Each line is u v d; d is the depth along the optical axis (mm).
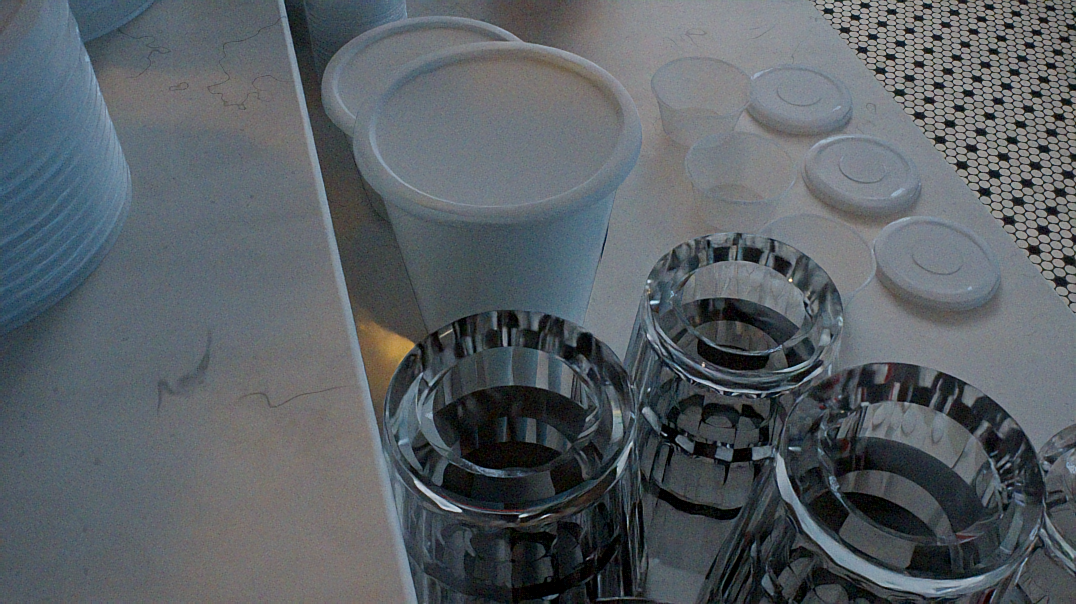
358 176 624
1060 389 513
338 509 216
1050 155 2072
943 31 2373
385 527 213
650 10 746
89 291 258
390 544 210
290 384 238
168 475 221
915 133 650
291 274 262
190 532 212
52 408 233
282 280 260
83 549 209
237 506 216
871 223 594
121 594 203
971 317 545
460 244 412
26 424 230
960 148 2087
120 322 251
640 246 582
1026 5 2451
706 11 745
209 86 316
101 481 220
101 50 330
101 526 213
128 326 250
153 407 234
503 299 439
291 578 205
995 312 548
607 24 733
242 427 230
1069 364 523
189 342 247
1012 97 2203
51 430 229
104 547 210
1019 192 1996
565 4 751
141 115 306
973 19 2408
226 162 291
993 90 2220
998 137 2111
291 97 311
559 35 724
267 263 264
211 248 268
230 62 324
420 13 744
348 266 573
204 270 263
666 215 600
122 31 337
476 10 747
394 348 533
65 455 225
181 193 283
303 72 697
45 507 216
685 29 729
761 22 735
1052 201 1979
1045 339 535
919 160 632
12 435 228
